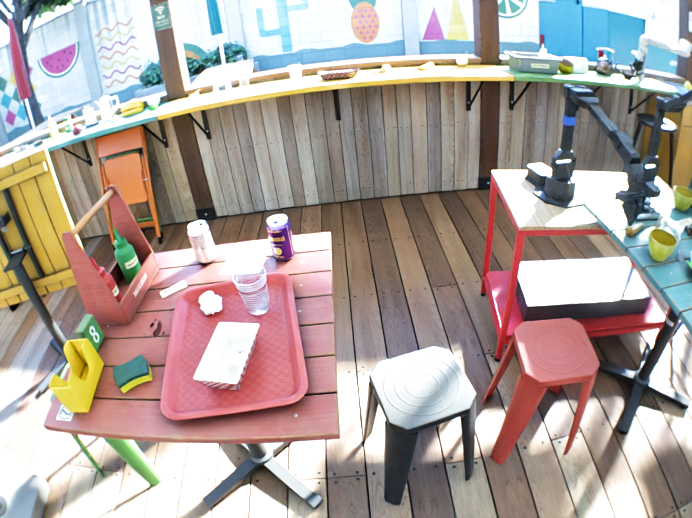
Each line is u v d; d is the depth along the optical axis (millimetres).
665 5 3616
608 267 1743
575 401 1462
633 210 1051
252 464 1357
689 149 2350
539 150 2850
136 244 1147
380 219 2778
